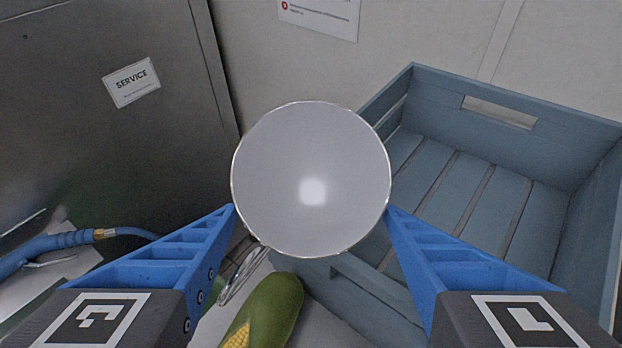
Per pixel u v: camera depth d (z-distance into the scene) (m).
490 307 0.079
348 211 0.178
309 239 0.166
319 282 0.340
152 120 0.791
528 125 0.505
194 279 0.093
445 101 0.510
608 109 0.457
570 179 0.461
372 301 0.302
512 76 0.509
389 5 0.565
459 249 0.107
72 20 0.580
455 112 0.511
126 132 0.751
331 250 0.140
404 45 0.591
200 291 0.098
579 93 0.468
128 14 0.648
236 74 0.978
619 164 0.356
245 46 0.875
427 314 0.092
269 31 0.785
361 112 0.427
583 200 0.411
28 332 0.072
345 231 0.162
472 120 0.501
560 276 0.353
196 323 0.095
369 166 0.162
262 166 0.172
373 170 0.158
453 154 0.547
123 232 0.677
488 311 0.078
